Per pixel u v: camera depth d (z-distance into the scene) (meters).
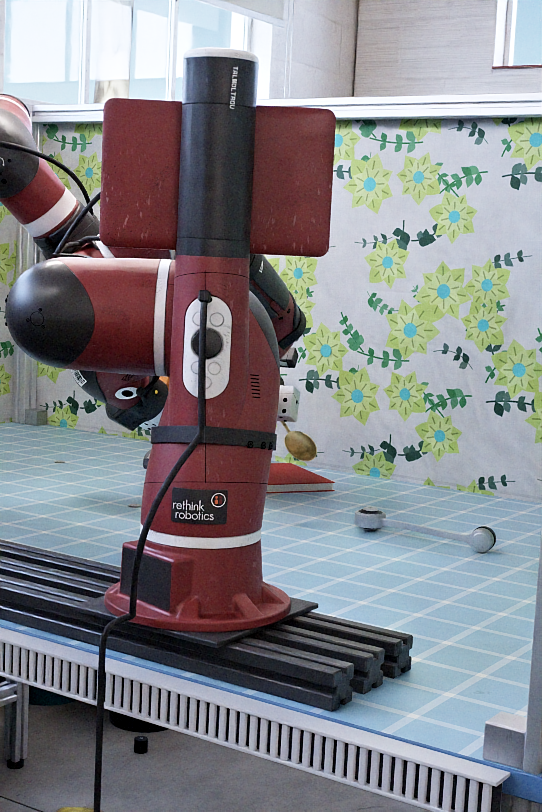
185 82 1.359
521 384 2.402
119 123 1.398
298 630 1.391
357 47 5.144
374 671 1.328
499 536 2.097
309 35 4.857
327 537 2.027
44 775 3.146
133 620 1.368
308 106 2.574
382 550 1.957
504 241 2.398
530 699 1.130
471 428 2.466
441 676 1.387
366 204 2.554
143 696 1.340
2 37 3.542
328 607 1.632
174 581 1.361
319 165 1.404
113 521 2.065
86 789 3.078
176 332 1.386
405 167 2.500
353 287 2.585
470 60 4.891
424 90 5.003
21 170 1.868
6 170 1.861
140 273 1.440
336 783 3.185
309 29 4.852
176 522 1.374
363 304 2.576
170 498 1.376
